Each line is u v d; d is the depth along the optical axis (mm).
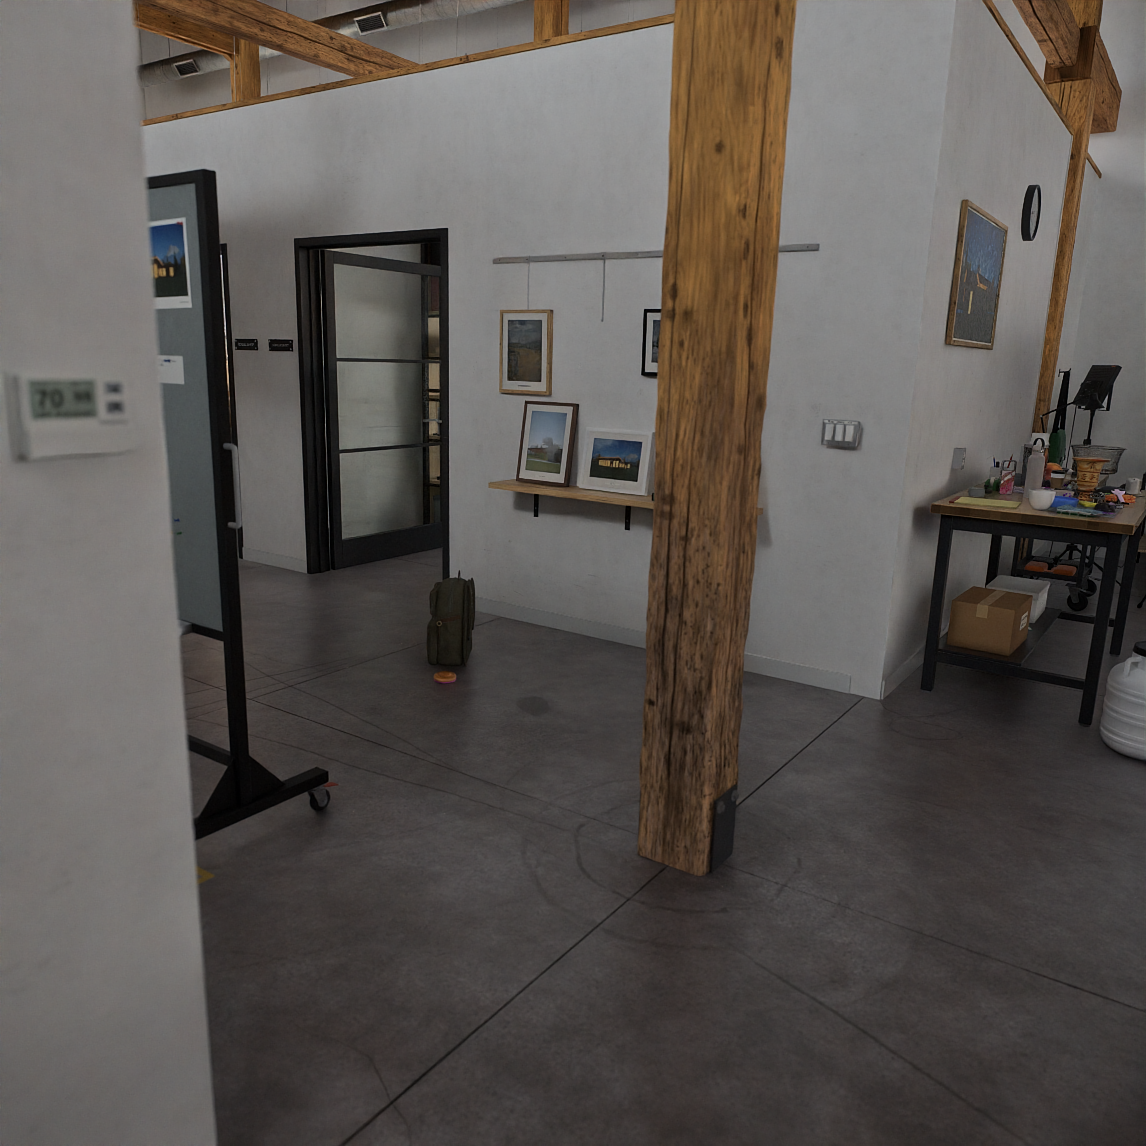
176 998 1343
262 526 6637
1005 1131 1874
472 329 5263
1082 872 2860
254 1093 1913
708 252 2405
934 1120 1896
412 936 2446
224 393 2551
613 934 2481
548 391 5008
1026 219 5222
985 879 2804
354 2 11339
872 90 3864
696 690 2665
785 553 4439
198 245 2477
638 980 2299
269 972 2288
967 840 3035
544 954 2388
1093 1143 1851
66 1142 1234
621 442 4801
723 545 2537
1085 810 3269
